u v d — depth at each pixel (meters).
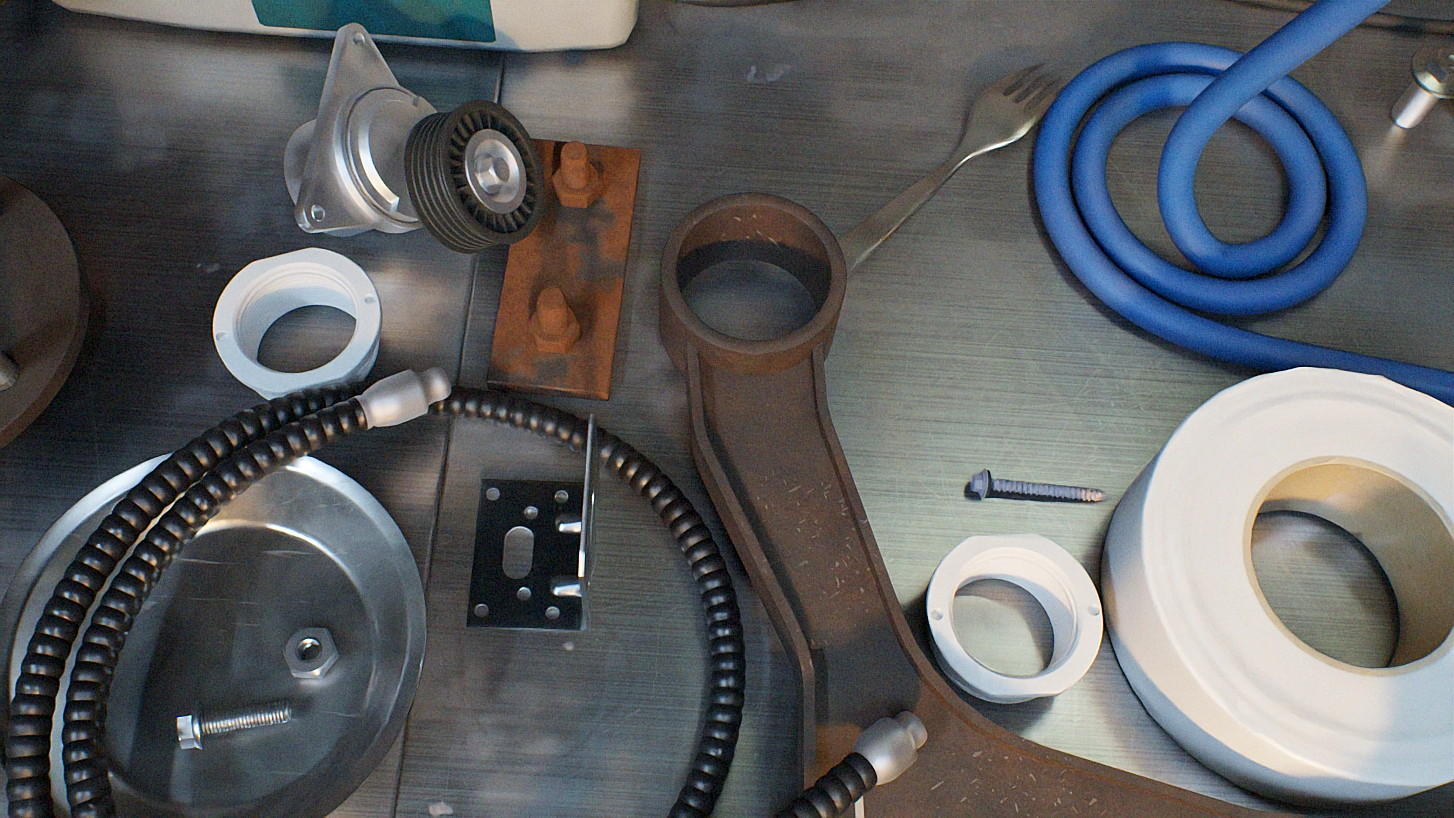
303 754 0.509
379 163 0.563
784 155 0.643
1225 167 0.651
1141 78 0.671
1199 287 0.607
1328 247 0.619
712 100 0.654
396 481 0.567
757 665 0.542
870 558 0.519
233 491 0.510
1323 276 0.613
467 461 0.572
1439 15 0.696
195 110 0.638
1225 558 0.513
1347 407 0.541
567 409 0.584
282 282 0.578
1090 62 0.674
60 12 0.658
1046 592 0.549
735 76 0.660
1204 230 0.605
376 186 0.564
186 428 0.573
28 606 0.503
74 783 0.458
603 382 0.581
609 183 0.623
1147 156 0.652
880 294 0.614
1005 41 0.677
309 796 0.487
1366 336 0.617
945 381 0.598
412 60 0.656
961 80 0.665
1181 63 0.662
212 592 0.532
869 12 0.680
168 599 0.530
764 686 0.539
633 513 0.566
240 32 0.653
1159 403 0.598
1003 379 0.599
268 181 0.624
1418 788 0.487
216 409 0.577
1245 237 0.636
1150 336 0.612
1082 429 0.591
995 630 0.553
